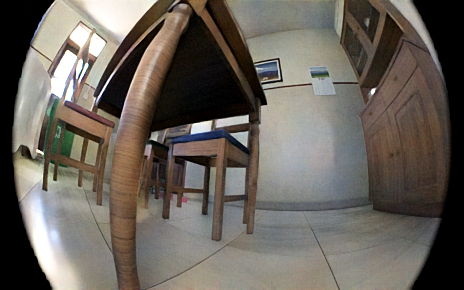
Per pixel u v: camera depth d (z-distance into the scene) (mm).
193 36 454
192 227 670
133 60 529
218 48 423
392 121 461
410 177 268
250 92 730
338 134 1320
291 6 1539
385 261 123
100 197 503
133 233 135
